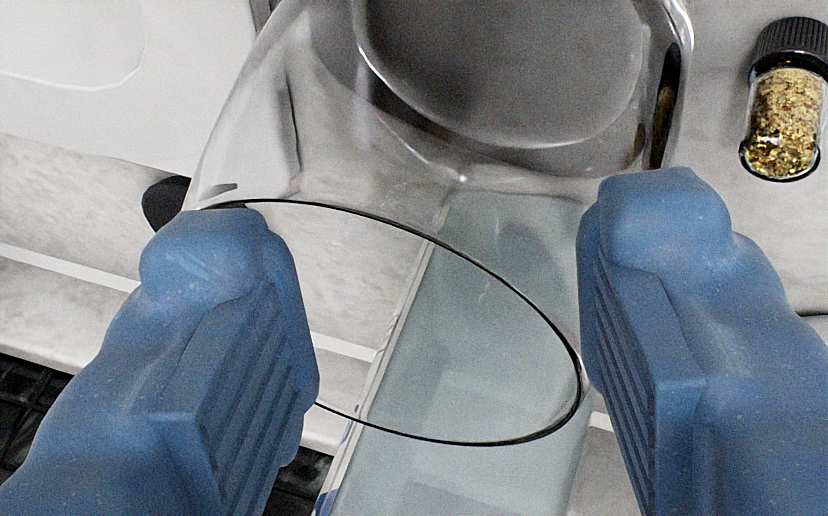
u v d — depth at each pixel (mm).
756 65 198
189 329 126
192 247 129
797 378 105
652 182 126
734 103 223
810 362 107
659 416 107
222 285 129
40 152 343
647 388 107
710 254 124
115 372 122
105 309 399
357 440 226
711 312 118
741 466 96
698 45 214
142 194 344
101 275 405
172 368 118
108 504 103
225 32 242
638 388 110
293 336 141
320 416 369
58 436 113
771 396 104
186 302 130
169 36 251
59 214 376
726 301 120
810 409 102
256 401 129
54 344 390
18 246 412
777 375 106
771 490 92
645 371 109
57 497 104
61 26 298
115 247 383
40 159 347
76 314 398
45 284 406
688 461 110
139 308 133
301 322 143
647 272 123
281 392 138
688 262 123
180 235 131
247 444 124
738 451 98
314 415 369
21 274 410
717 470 104
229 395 119
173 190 319
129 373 121
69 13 300
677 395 105
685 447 109
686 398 105
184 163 297
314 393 149
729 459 99
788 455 95
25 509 103
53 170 351
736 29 207
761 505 92
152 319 131
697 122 232
